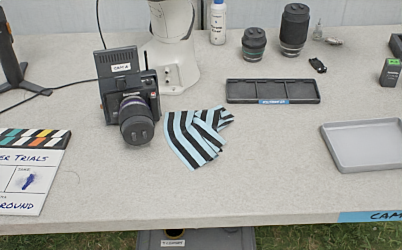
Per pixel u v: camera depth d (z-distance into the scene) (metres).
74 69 1.285
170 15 1.063
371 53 1.335
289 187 0.941
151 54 1.159
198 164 0.987
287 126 1.088
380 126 1.078
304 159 1.003
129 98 1.026
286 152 1.020
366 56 1.322
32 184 0.947
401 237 1.692
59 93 1.198
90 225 0.893
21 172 0.973
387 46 1.364
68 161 1.005
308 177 0.962
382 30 1.438
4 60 1.143
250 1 1.490
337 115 1.118
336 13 1.532
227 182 0.953
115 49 0.901
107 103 1.058
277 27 1.562
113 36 1.425
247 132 1.073
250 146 1.036
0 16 1.066
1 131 1.061
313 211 0.894
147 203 0.912
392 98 1.168
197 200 0.917
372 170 0.968
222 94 1.188
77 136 1.068
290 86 1.201
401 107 1.140
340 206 0.902
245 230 1.525
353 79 1.234
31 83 1.206
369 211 0.896
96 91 1.203
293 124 1.094
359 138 1.046
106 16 1.509
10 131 1.060
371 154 1.006
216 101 1.165
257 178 0.961
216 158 1.008
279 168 0.982
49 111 1.140
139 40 1.405
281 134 1.066
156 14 1.073
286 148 1.030
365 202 0.909
